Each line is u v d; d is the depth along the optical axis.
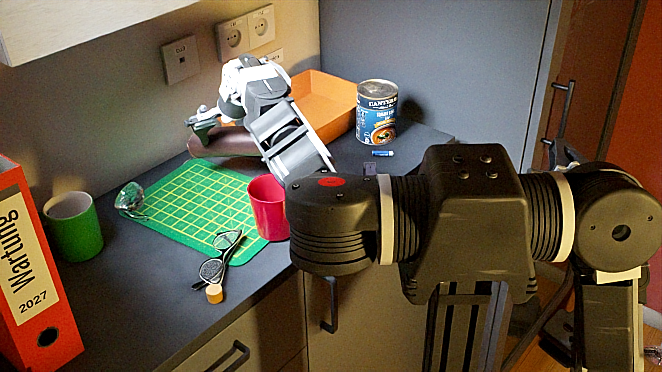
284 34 1.494
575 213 0.693
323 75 1.539
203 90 1.360
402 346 1.611
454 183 0.671
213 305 1.001
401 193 0.694
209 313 0.987
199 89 1.351
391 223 0.682
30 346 0.854
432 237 0.678
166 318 0.980
